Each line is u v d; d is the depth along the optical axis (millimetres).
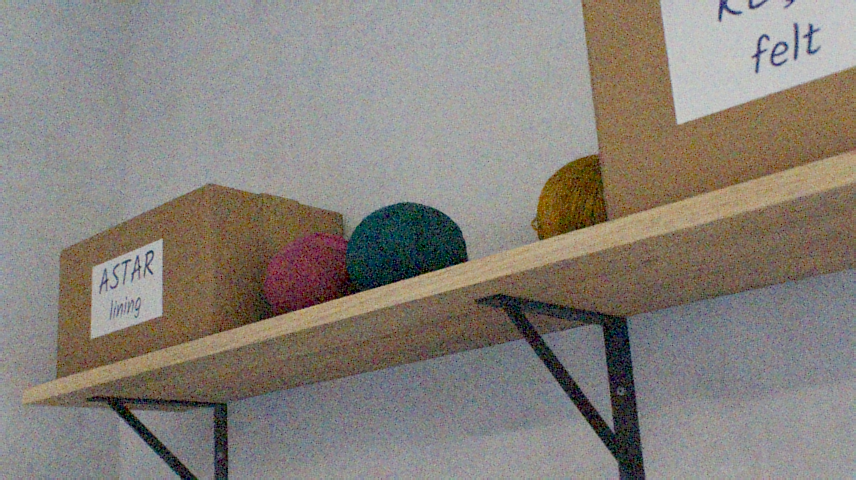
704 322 867
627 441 895
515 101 1047
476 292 785
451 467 1028
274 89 1325
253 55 1369
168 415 1371
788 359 813
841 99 614
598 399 925
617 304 860
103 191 1515
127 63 1591
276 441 1214
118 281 1133
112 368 1076
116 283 1135
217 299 1017
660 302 863
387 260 894
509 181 1035
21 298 1386
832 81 620
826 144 616
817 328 801
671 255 713
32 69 1478
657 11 710
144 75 1551
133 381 1085
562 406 950
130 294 1112
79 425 1403
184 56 1484
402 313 842
